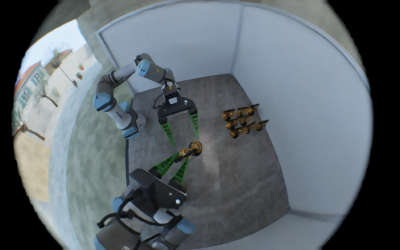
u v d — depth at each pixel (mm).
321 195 131
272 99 474
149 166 546
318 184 171
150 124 681
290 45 232
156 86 846
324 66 122
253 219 344
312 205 159
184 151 308
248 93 708
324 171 157
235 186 456
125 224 97
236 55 685
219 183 475
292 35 194
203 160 543
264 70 465
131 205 132
